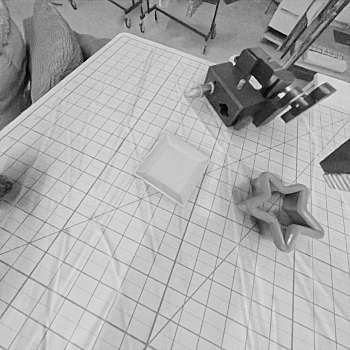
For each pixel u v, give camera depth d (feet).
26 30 2.196
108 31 6.318
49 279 0.402
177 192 0.522
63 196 0.497
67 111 0.650
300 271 0.464
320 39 7.770
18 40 1.954
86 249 0.439
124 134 0.625
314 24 8.524
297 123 0.746
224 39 6.892
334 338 0.402
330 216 0.551
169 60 0.878
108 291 0.402
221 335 0.385
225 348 0.375
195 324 0.389
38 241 0.437
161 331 0.378
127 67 0.816
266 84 0.562
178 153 0.590
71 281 0.405
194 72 0.850
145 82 0.776
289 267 0.466
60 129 0.608
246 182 0.580
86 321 0.374
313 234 0.424
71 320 0.372
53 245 0.436
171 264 0.442
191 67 0.868
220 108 0.681
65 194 0.500
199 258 0.455
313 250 0.494
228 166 0.604
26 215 0.463
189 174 0.555
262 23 7.977
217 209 0.524
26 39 2.221
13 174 0.514
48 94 0.682
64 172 0.533
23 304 0.377
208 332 0.385
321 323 0.414
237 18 7.968
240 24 7.695
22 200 0.481
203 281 0.431
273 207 0.546
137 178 0.547
